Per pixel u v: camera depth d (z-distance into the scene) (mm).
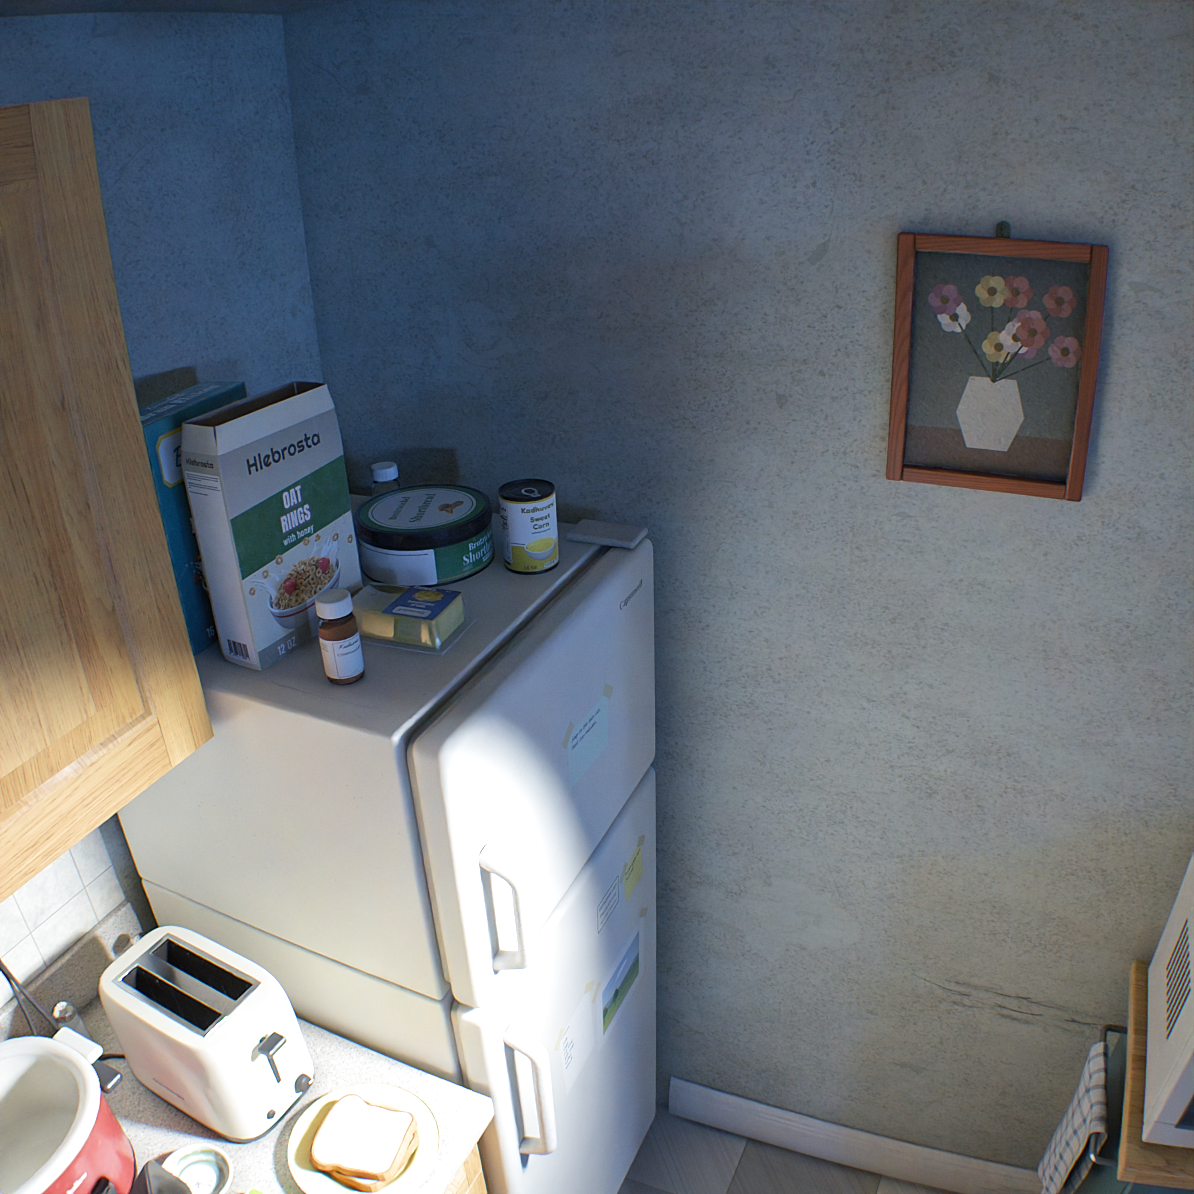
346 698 1061
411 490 1415
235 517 1042
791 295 1285
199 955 1188
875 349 1266
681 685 1620
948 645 1391
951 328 1206
